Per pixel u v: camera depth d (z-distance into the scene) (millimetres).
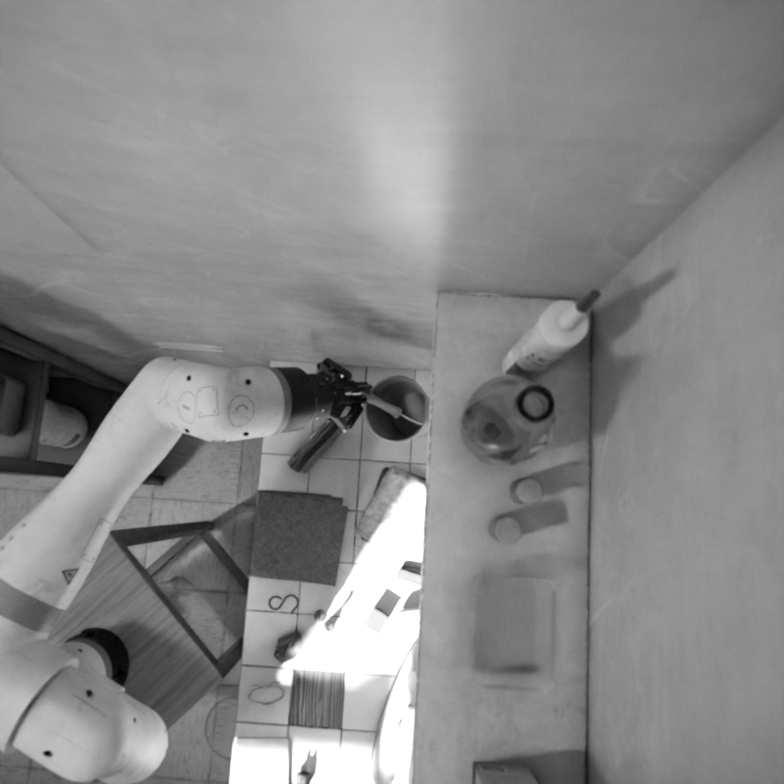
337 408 1036
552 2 384
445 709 803
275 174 610
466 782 789
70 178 646
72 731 757
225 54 448
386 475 1347
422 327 1095
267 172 607
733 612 497
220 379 849
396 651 1338
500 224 684
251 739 1303
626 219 653
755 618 468
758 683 460
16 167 631
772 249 477
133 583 1375
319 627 1346
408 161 571
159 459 932
